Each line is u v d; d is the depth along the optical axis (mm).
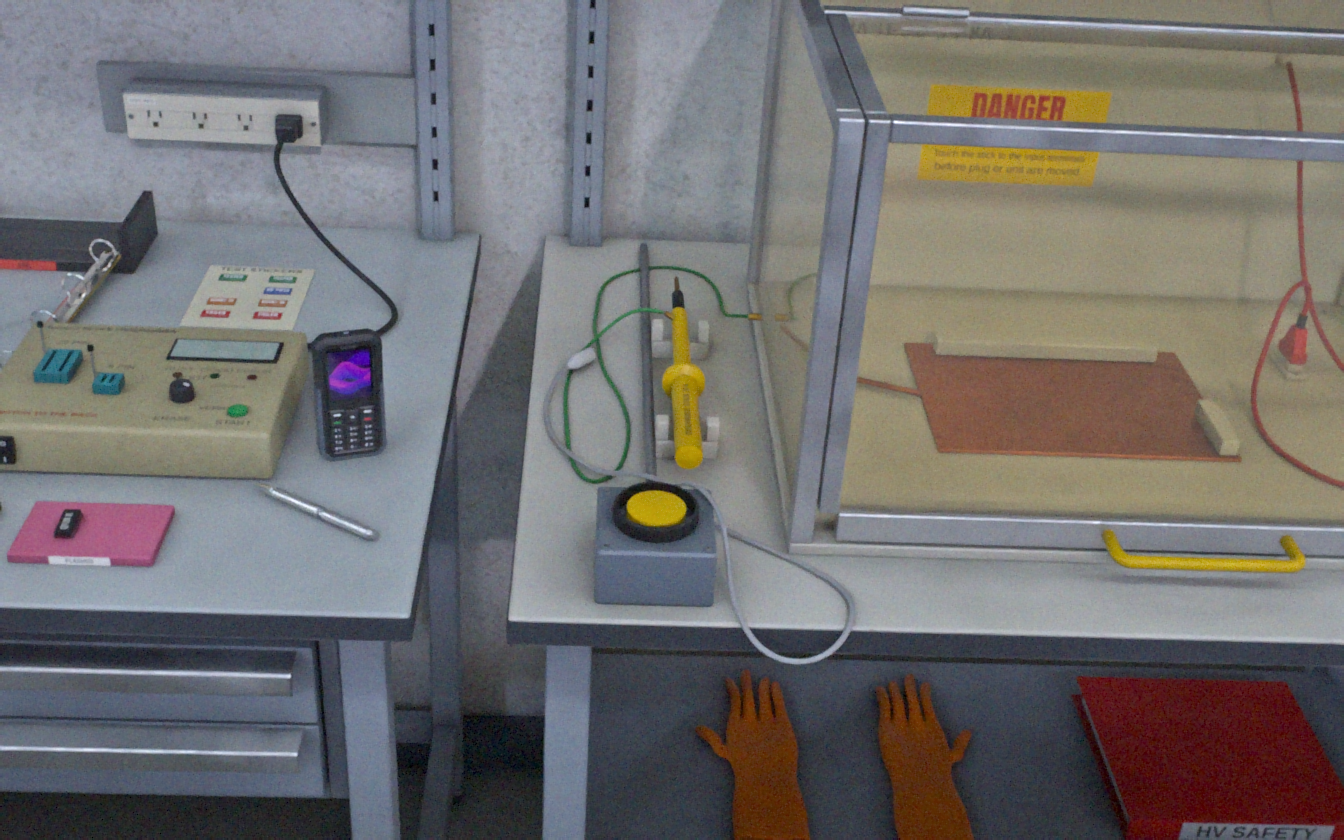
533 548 1363
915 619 1307
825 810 1949
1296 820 1929
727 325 1742
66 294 1719
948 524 1362
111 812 2284
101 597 1272
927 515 1359
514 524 2175
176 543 1340
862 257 1225
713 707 2101
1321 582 1384
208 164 1885
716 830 1910
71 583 1286
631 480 1463
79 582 1287
